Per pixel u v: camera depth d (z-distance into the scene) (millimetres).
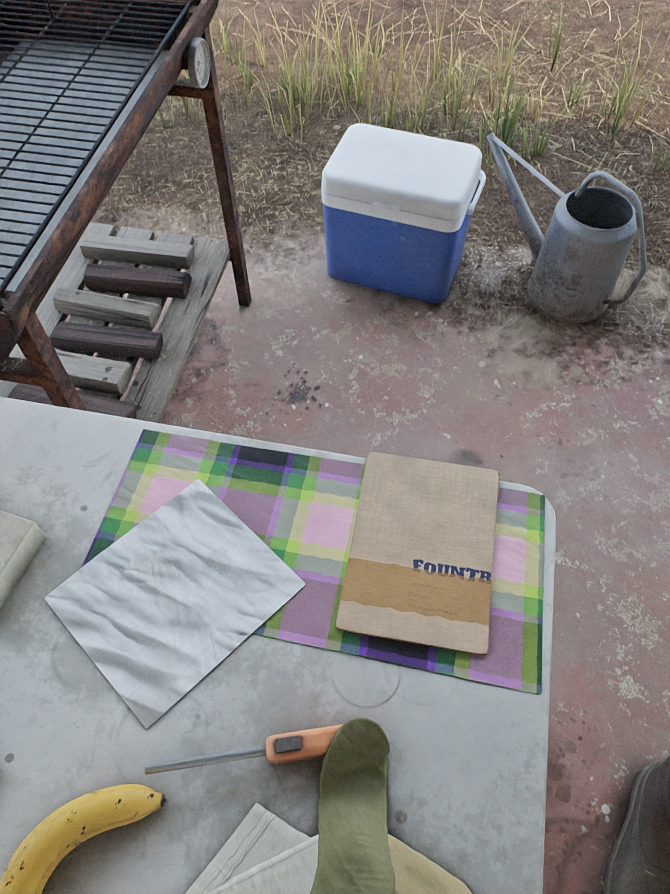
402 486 764
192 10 1309
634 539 1540
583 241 1690
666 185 2219
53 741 629
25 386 1485
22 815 596
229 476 779
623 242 1693
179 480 777
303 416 1737
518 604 693
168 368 1562
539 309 1919
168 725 635
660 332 1874
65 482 779
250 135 2402
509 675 654
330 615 689
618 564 1508
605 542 1537
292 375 1810
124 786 587
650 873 1120
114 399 1472
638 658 1396
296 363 1832
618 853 1174
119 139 1028
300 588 704
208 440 806
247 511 754
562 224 1712
